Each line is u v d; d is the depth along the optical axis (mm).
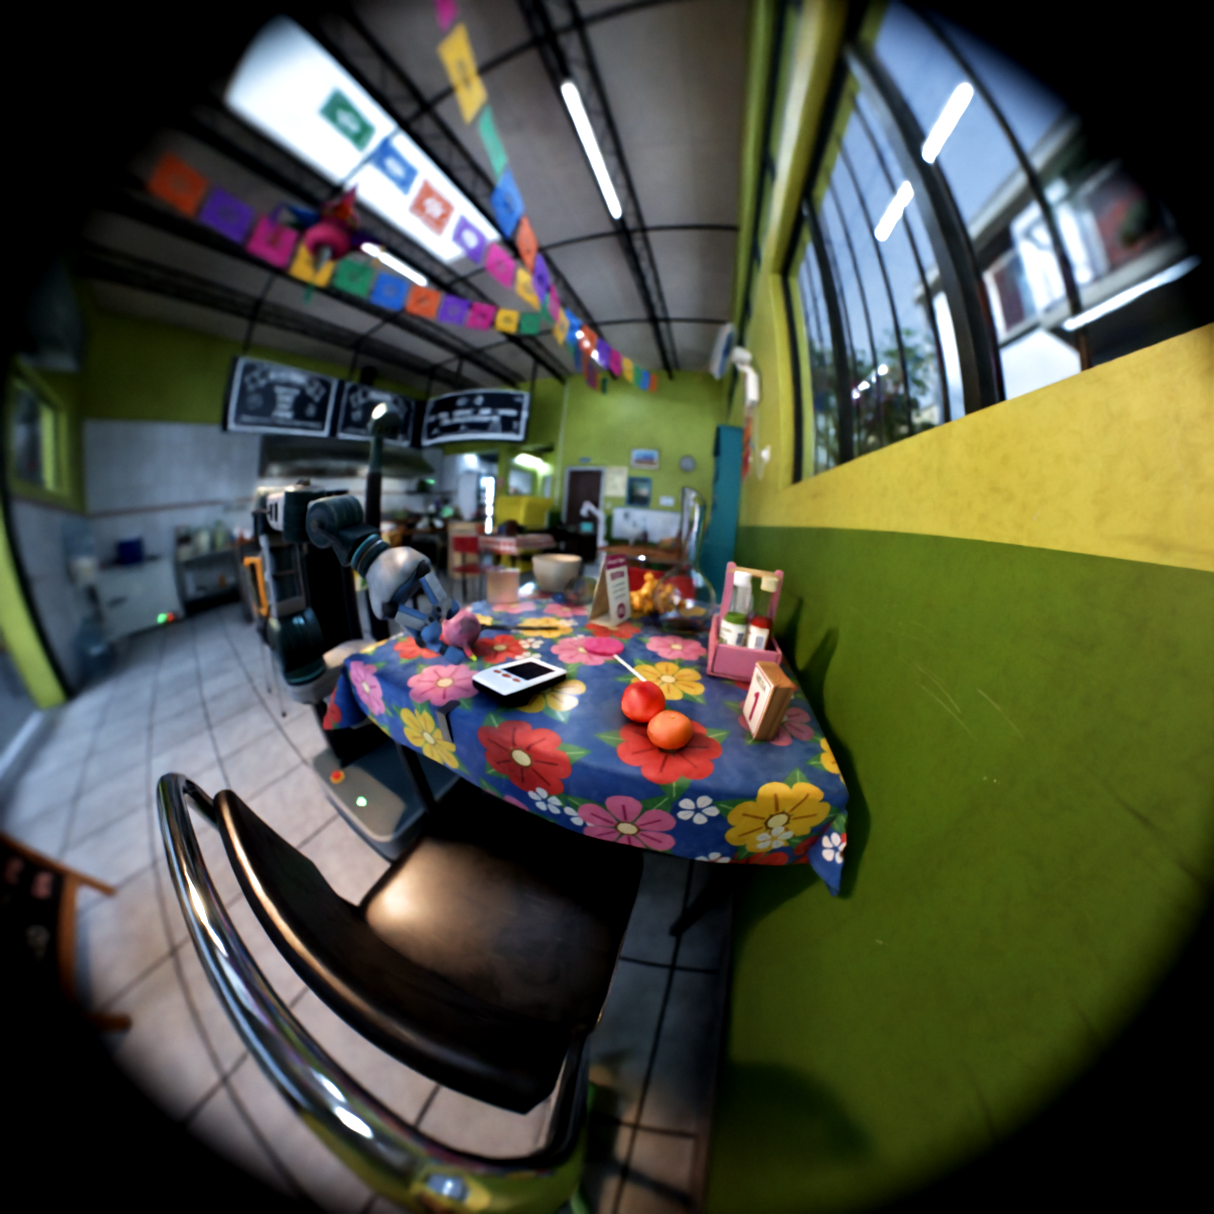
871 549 404
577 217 1277
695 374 4774
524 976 186
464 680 432
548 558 1064
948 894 79
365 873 482
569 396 5553
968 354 122
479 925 249
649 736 334
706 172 664
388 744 803
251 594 850
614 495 5894
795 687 473
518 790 340
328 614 618
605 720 380
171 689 595
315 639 417
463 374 4900
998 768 94
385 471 5163
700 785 274
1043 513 75
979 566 158
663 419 5228
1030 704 81
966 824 102
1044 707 67
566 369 5119
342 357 2846
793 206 333
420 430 4290
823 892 252
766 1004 170
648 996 311
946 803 137
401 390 4739
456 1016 53
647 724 377
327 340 2053
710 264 1813
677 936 481
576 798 312
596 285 2435
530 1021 78
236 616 1849
